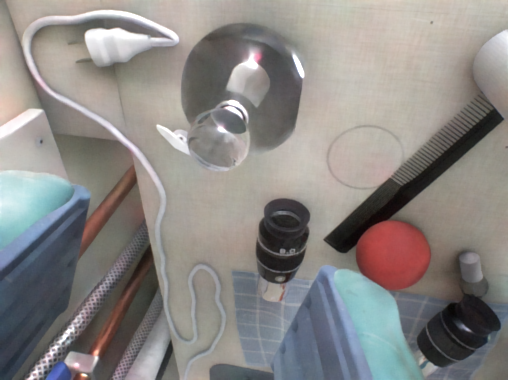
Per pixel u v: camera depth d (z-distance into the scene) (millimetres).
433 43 227
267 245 301
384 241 283
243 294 410
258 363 495
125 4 246
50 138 305
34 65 283
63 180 55
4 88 271
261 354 480
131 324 550
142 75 275
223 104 194
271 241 297
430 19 220
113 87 286
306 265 366
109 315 412
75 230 54
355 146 279
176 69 268
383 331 50
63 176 328
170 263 403
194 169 320
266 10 233
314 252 354
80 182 380
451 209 297
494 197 284
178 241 379
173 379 667
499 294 344
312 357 54
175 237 376
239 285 402
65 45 272
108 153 426
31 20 265
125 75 278
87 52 272
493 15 213
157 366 504
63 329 312
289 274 320
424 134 264
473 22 217
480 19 215
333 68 247
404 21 223
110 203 364
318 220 329
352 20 228
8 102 276
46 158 304
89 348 410
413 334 398
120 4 247
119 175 458
